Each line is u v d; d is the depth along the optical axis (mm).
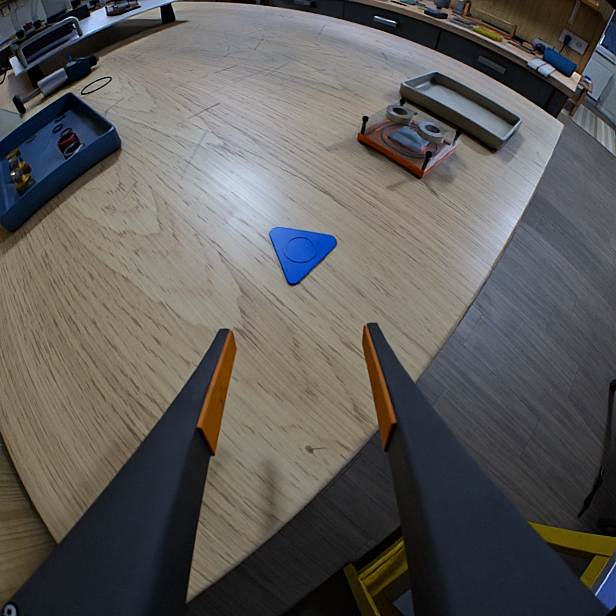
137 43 377
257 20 398
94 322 149
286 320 153
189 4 543
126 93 270
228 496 117
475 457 911
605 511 740
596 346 1088
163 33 393
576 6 588
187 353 144
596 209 1537
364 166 204
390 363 81
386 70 290
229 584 722
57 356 140
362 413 134
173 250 170
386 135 214
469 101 265
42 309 152
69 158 184
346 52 314
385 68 293
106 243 173
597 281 1255
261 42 330
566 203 1515
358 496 868
